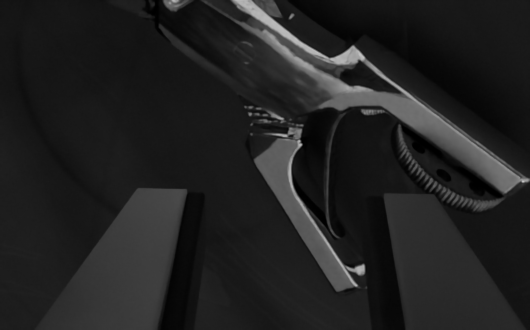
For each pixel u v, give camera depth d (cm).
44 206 20.6
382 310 8.2
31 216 21.0
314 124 15.8
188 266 8.7
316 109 14.8
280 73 14.6
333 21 15.4
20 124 19.6
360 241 17.6
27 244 21.6
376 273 8.7
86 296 8.1
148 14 15.4
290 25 14.5
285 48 14.4
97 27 17.4
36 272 22.0
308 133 15.5
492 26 14.3
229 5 14.5
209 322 20.5
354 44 14.1
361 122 16.2
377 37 15.2
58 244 21.1
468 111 14.3
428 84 14.3
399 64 14.3
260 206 18.1
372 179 16.7
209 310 20.3
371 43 14.4
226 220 18.7
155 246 8.9
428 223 9.3
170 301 8.2
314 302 18.9
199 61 15.3
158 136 18.2
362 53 14.0
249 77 14.9
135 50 17.3
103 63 17.8
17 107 19.3
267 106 15.2
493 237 16.3
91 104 18.5
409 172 13.9
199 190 18.5
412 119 14.1
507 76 14.6
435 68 15.1
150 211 9.5
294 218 16.1
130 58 17.5
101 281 8.3
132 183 19.2
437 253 8.8
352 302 18.5
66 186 20.0
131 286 8.3
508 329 7.8
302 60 14.4
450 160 14.2
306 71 14.4
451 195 13.7
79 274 8.4
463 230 16.5
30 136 19.6
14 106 19.4
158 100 17.7
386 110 14.2
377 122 16.0
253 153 15.8
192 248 9.0
